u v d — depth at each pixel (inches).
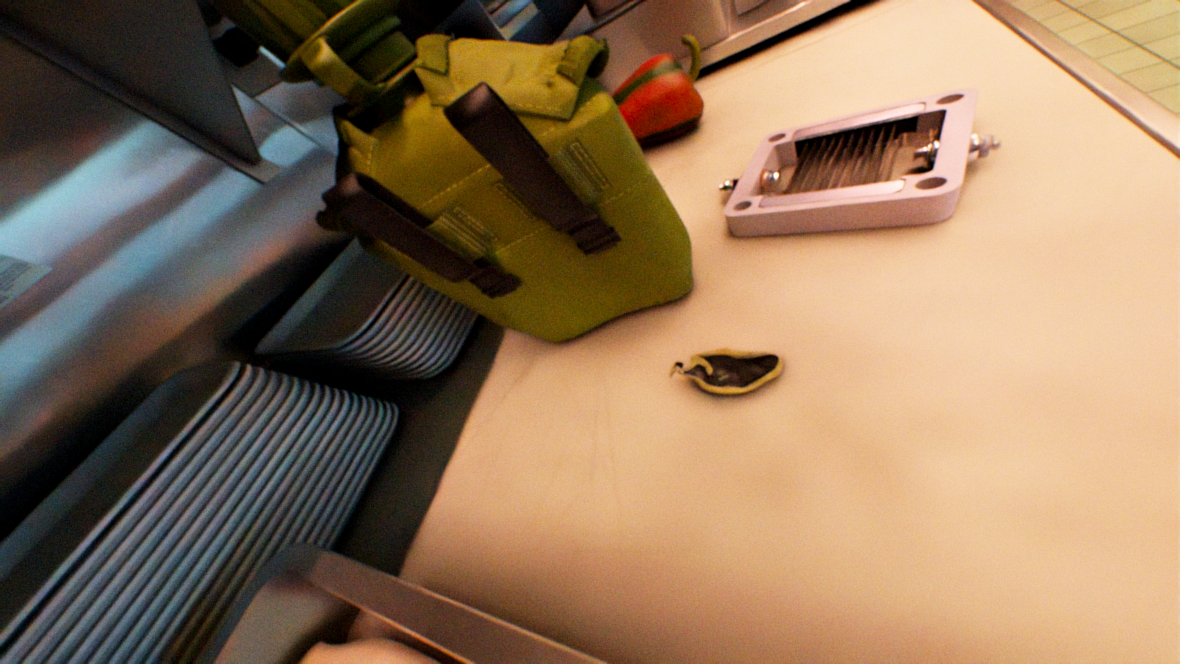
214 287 13.32
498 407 9.54
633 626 5.31
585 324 9.04
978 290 5.86
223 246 13.69
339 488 8.98
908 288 6.41
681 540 5.69
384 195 5.27
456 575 7.15
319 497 8.66
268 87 15.49
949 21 10.50
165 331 12.17
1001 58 8.68
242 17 4.14
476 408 9.93
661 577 5.51
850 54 11.91
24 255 10.20
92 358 10.89
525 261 7.07
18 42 10.63
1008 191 6.62
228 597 7.20
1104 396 4.48
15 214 10.18
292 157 16.01
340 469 9.07
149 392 11.70
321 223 6.06
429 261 5.90
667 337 8.30
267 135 15.36
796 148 9.47
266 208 14.96
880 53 11.15
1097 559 3.79
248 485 7.72
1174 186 5.47
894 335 6.05
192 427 7.18
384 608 4.62
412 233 5.40
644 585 5.55
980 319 5.60
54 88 11.04
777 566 4.96
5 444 9.56
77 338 10.72
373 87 4.45
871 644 4.15
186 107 12.48
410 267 6.70
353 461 9.34
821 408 5.89
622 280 7.82
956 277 6.14
